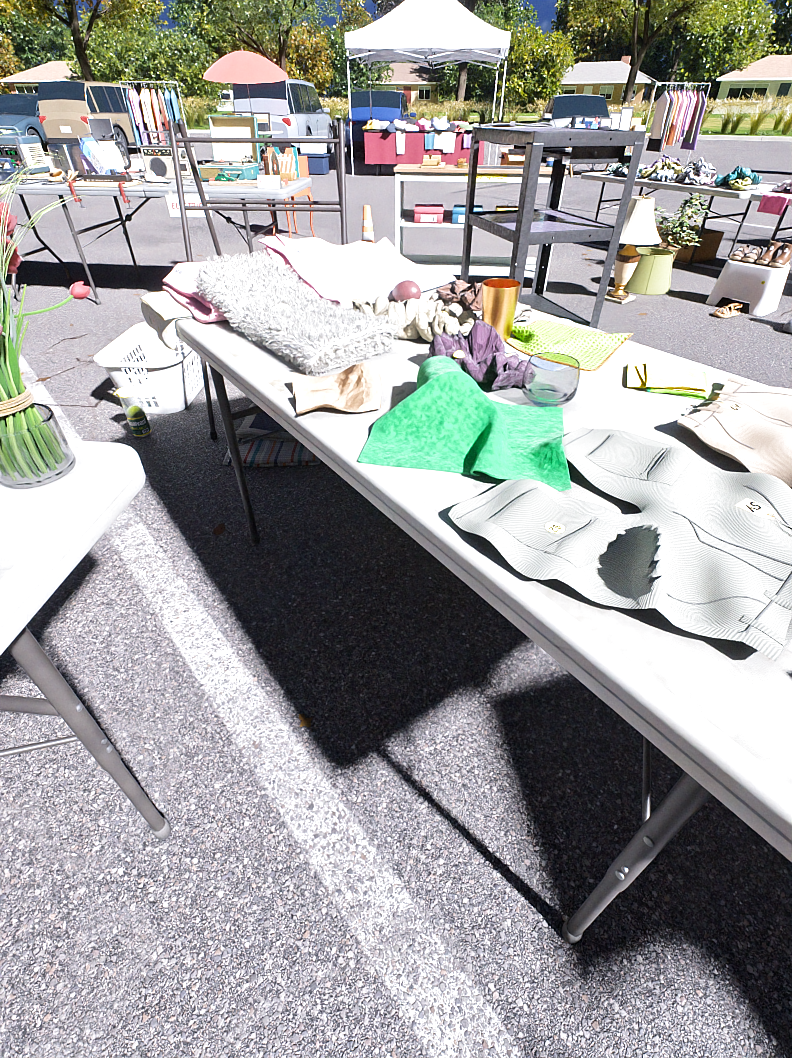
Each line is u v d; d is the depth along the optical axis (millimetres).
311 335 942
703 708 423
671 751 431
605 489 648
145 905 921
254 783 1088
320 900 928
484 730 1183
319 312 1094
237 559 1628
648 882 952
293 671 1305
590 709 1226
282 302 1159
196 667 1313
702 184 4563
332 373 956
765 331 3341
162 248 5225
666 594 496
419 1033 795
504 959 865
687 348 3095
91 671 1302
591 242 5569
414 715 1212
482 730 1183
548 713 1218
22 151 3495
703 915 913
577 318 2925
